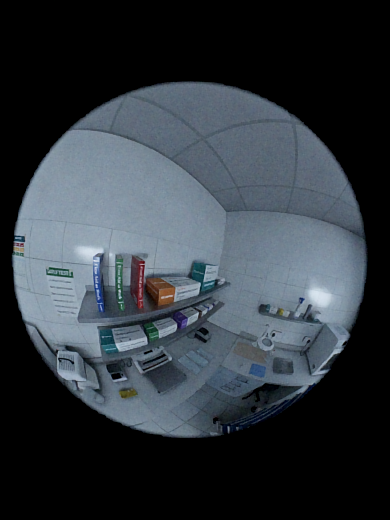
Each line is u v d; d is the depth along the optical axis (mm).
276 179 330
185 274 815
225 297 1198
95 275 195
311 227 379
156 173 432
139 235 478
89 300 215
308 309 300
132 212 414
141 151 276
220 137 195
